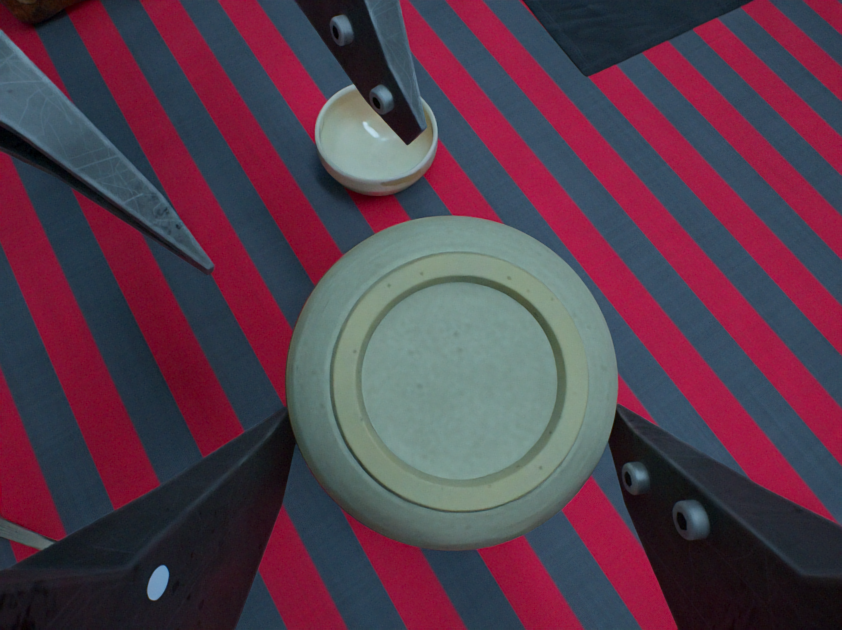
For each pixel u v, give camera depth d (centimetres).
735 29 38.3
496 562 25.8
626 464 10.5
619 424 11.6
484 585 25.4
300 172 32.8
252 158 33.0
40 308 29.2
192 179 32.3
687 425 28.4
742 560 7.7
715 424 28.5
